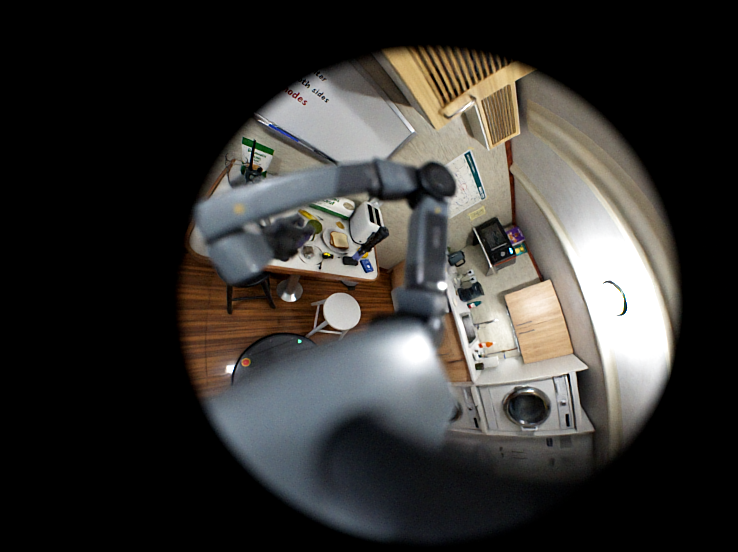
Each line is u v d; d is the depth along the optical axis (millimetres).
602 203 295
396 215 1115
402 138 537
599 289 492
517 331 1337
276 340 632
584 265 561
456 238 1725
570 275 762
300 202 159
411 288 277
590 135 194
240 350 557
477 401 1208
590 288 561
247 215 118
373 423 64
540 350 1192
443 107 253
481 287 1729
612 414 410
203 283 438
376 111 383
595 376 652
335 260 702
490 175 883
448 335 1505
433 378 160
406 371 131
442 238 283
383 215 1072
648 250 182
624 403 352
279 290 880
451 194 275
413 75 167
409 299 276
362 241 864
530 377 990
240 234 125
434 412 138
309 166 514
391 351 125
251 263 147
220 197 84
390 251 1633
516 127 419
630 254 263
